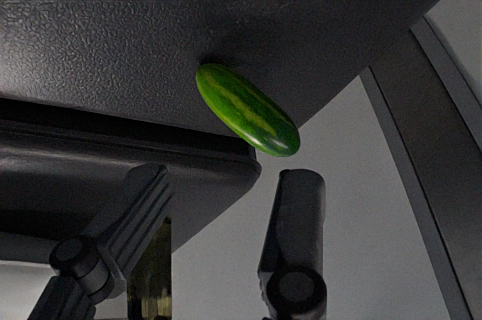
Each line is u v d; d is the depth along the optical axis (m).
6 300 0.202
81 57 0.132
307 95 0.176
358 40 0.144
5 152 0.166
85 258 0.076
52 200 0.219
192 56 0.141
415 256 0.237
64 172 0.189
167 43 0.132
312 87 0.170
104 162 0.191
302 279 0.062
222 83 0.134
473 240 0.198
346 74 0.164
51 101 0.154
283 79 0.161
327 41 0.142
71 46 0.126
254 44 0.139
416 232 0.240
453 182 0.216
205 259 0.580
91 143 0.186
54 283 0.071
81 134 0.183
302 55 0.148
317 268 0.067
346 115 0.325
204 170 0.221
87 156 0.186
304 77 0.162
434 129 0.234
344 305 0.291
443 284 0.212
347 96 0.326
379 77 0.287
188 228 0.310
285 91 0.170
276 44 0.140
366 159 0.295
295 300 0.058
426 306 0.222
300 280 0.061
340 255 0.306
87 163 0.188
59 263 0.075
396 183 0.263
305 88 0.170
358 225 0.292
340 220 0.313
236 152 0.235
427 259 0.228
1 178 0.185
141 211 0.093
